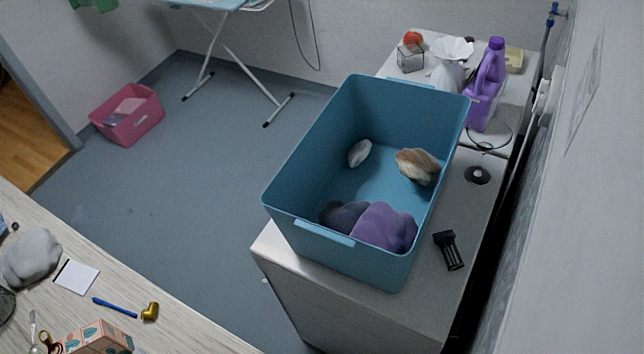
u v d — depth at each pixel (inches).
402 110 43.72
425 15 76.38
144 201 92.19
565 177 18.42
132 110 105.01
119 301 37.12
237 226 84.24
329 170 44.57
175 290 76.01
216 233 83.72
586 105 18.34
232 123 106.74
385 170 46.20
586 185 13.52
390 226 36.23
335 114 42.53
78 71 100.51
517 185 52.48
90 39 100.53
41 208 46.59
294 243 37.67
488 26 71.39
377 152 48.22
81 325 35.80
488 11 69.28
